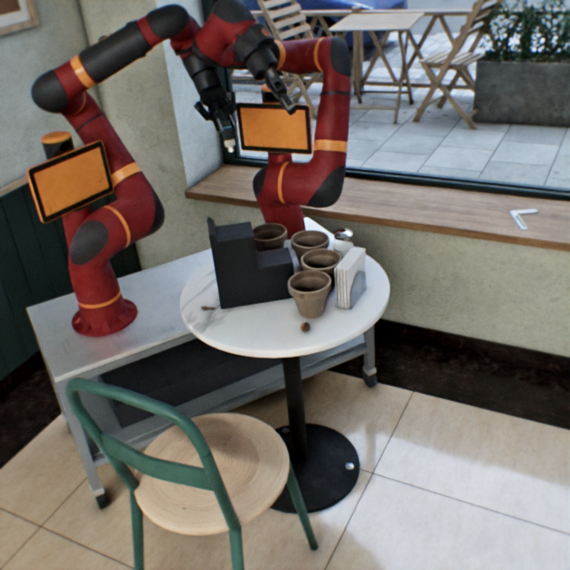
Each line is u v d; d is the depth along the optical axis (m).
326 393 2.569
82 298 2.020
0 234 2.559
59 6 2.638
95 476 2.104
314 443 2.297
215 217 2.974
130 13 2.638
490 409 2.416
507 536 1.955
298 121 2.071
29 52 2.548
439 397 2.495
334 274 1.799
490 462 2.202
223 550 1.999
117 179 1.989
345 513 2.076
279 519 2.079
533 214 2.457
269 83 1.699
